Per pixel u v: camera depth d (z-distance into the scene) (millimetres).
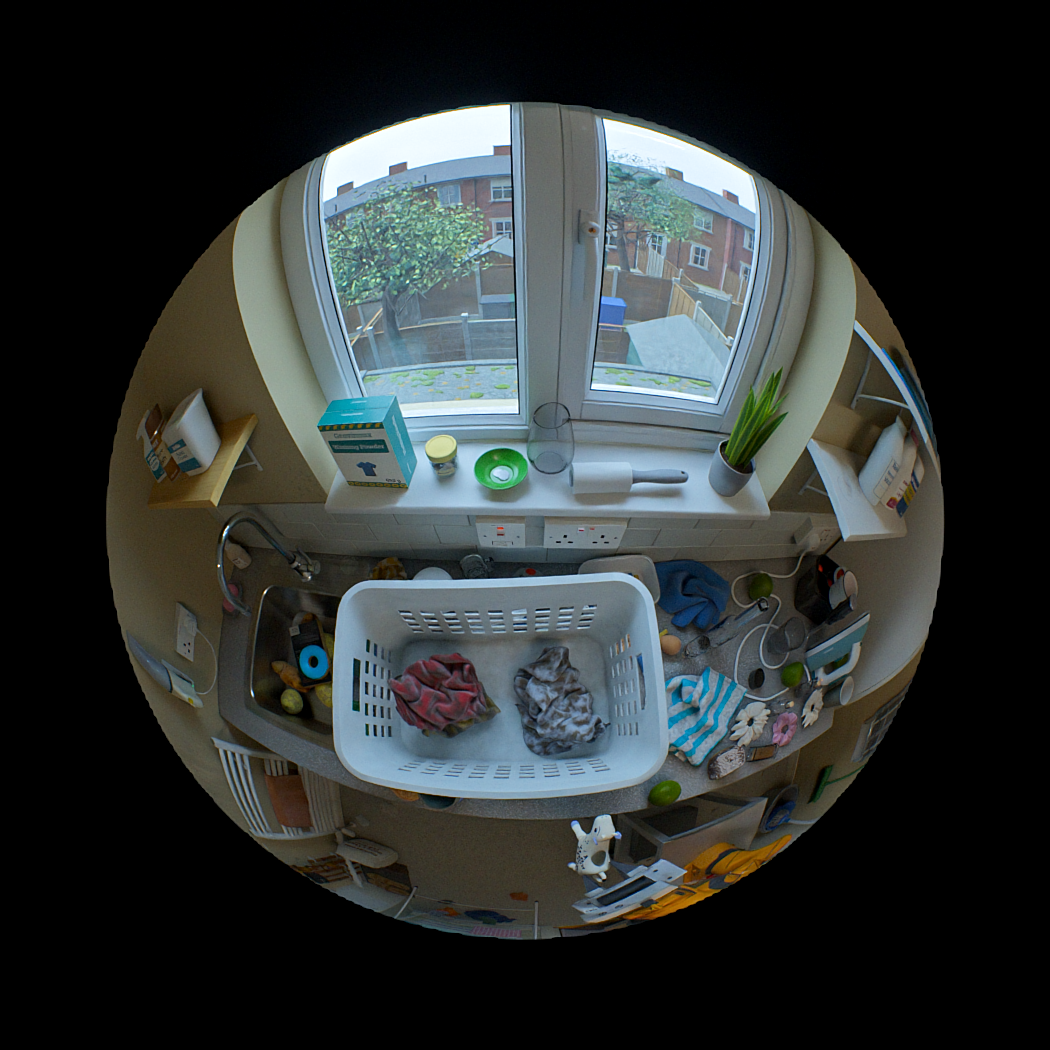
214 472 375
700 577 807
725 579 809
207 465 375
